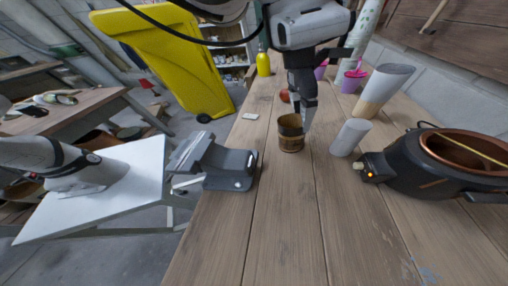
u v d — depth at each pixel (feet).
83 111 3.261
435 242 0.803
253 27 7.100
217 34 7.459
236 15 0.659
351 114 1.704
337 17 0.439
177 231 2.963
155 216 3.712
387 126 1.512
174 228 2.877
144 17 0.541
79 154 1.326
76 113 3.154
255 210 1.017
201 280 0.778
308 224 0.924
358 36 1.704
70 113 3.158
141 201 1.395
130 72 9.427
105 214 1.333
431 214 0.902
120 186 1.545
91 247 3.329
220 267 0.809
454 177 0.677
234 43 0.655
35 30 6.897
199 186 4.232
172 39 3.897
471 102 1.241
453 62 1.323
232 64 8.135
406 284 0.700
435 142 0.939
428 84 1.626
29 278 3.015
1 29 6.500
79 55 8.127
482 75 1.124
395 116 1.615
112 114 3.960
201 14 0.527
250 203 1.056
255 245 0.869
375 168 0.935
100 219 1.334
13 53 6.895
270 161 1.319
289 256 0.817
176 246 3.189
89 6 6.698
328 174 1.168
